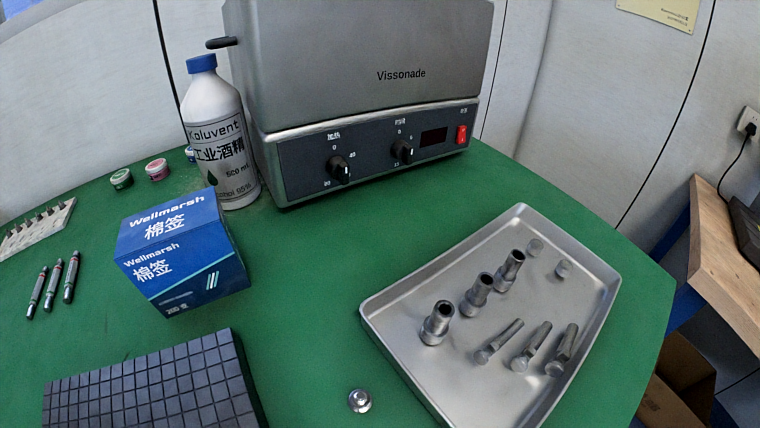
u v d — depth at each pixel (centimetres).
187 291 19.7
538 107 102.5
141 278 16.5
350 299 22.8
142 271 16.3
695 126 45.6
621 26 55.9
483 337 19.5
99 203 33.0
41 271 21.4
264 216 30.9
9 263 21.1
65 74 26.4
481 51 30.3
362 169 32.1
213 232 18.1
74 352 15.3
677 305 28.4
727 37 23.7
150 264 16.4
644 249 74.6
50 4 18.5
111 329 18.1
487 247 27.2
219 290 21.6
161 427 11.3
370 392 16.7
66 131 31.4
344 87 24.7
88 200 33.7
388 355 17.8
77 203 33.1
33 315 16.6
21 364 12.0
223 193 29.4
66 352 15.0
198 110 22.7
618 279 20.3
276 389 16.6
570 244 25.2
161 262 16.9
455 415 15.0
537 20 76.5
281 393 16.4
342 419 15.2
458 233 29.0
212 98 23.0
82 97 30.6
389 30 23.1
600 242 27.4
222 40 21.8
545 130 103.7
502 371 17.2
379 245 27.6
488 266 25.2
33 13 17.0
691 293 25.7
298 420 15.0
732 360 34.9
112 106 35.2
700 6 27.2
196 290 20.2
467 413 15.1
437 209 32.1
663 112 55.1
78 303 19.3
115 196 34.4
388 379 17.5
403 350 19.1
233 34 23.6
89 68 28.9
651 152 63.9
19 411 8.7
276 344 19.3
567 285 22.8
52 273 20.4
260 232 28.8
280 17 17.8
